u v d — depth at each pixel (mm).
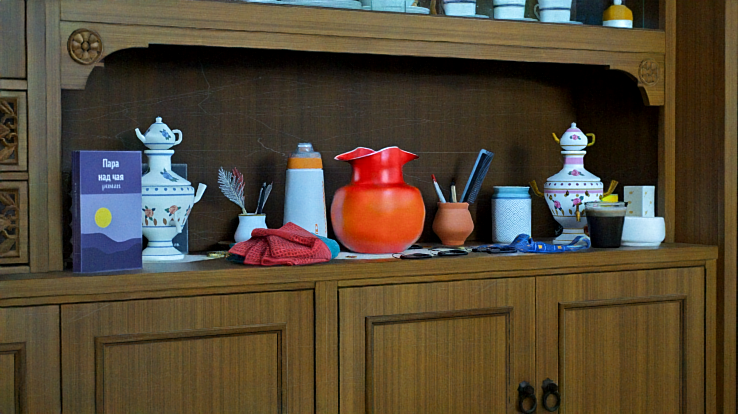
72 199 2015
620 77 2853
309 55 2626
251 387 2110
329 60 2650
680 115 2724
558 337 2434
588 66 2945
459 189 2824
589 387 2478
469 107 2832
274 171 2592
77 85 2073
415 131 2762
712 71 2642
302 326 2155
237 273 2084
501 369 2369
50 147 2049
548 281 2420
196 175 2506
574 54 2594
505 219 2733
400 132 2742
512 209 2729
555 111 2955
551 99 2948
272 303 2125
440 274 2289
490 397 2358
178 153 2486
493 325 2357
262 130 2576
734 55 2623
